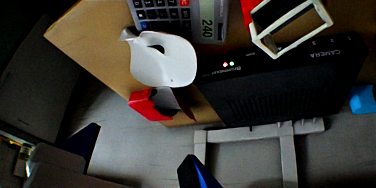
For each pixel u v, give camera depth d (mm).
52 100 998
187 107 479
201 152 582
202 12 239
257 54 298
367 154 374
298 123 488
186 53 295
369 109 338
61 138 1054
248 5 200
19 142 894
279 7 167
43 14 931
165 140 689
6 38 710
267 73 293
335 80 283
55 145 1058
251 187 488
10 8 707
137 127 783
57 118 1018
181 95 481
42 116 923
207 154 591
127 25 286
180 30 274
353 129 421
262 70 288
